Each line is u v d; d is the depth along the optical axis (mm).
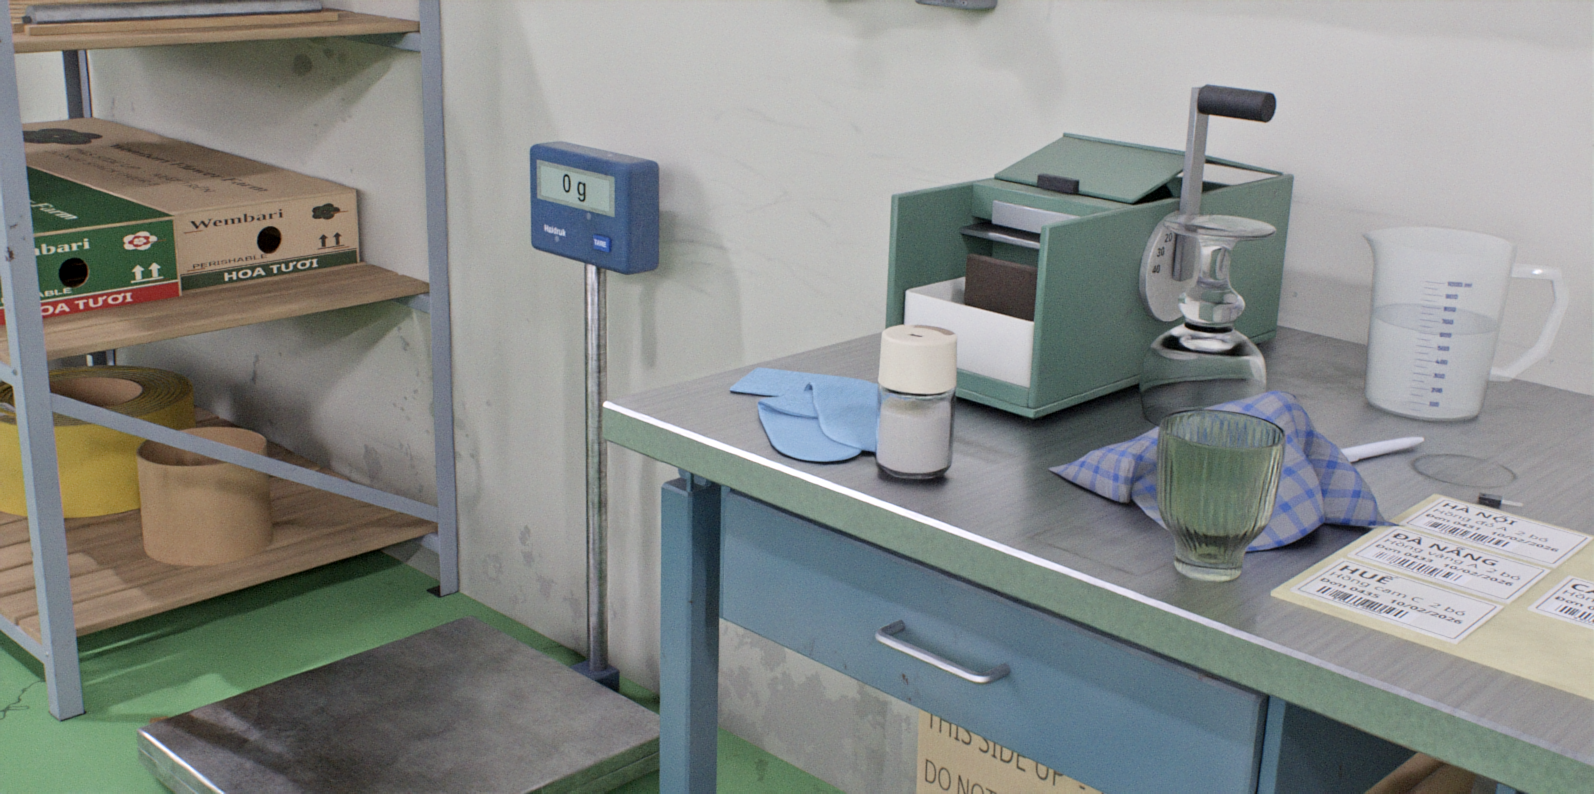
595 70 2470
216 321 2597
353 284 2837
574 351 2636
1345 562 1153
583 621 2759
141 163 3116
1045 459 1349
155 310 2641
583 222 2368
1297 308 1762
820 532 1341
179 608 2901
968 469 1321
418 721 2388
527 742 2341
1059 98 1918
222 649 2759
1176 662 1134
